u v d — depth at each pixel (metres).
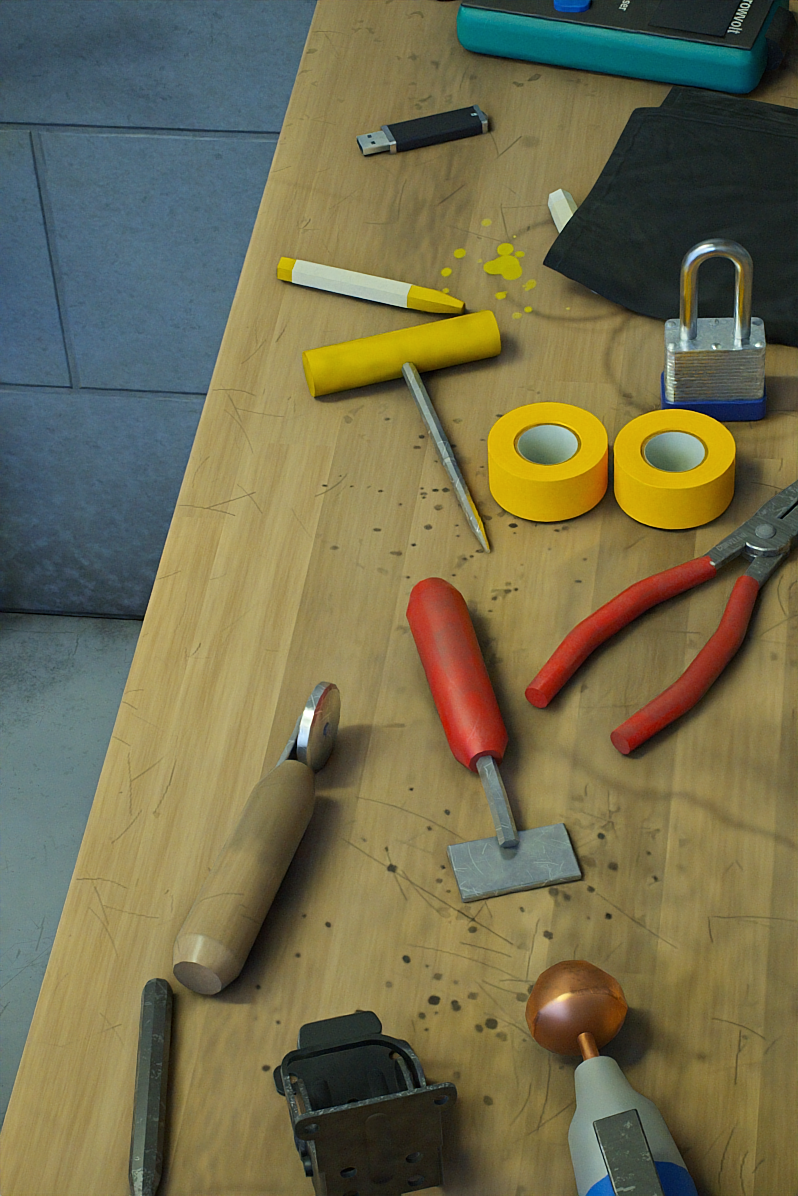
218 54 2.081
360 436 1.347
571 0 1.536
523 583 1.272
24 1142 1.074
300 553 1.293
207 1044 1.102
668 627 1.249
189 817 1.184
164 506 2.396
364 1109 0.990
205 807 1.188
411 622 1.236
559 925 1.135
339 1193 1.020
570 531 1.294
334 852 1.167
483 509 1.308
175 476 2.371
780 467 1.318
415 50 1.571
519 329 1.397
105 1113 1.081
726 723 1.207
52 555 2.452
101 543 2.435
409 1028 1.103
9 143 2.160
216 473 1.334
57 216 2.202
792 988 1.107
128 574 2.456
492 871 1.151
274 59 2.078
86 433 2.351
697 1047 1.090
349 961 1.127
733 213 1.446
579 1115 1.033
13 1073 2.155
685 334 1.319
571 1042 1.071
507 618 1.257
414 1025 1.104
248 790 1.193
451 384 1.371
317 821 1.179
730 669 1.229
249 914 1.117
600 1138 0.993
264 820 1.142
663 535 1.290
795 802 1.174
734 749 1.196
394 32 1.584
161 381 2.302
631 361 1.376
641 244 1.430
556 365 1.377
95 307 2.258
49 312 2.268
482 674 1.205
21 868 2.298
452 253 1.442
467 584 1.274
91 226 2.204
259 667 1.243
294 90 1.550
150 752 1.211
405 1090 1.057
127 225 2.199
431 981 1.118
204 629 1.262
